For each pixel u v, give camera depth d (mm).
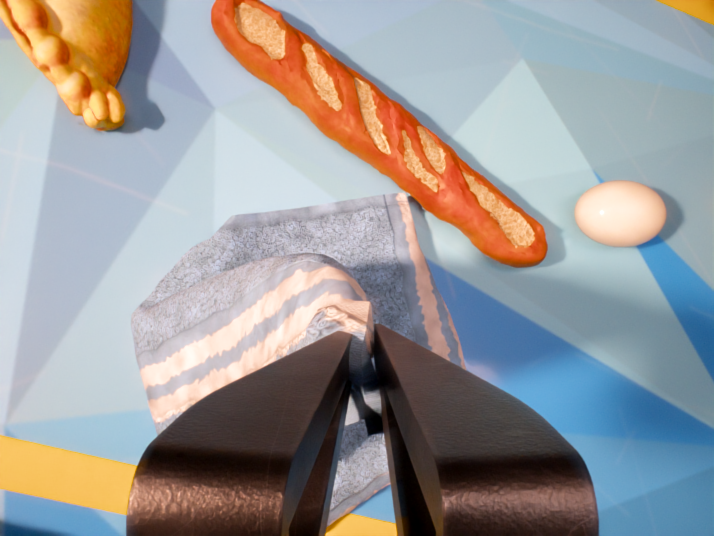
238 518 68
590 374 355
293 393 93
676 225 386
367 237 328
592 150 381
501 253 332
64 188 308
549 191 369
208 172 325
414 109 359
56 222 304
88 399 294
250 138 333
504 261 338
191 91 331
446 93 365
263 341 208
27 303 295
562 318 357
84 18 289
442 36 371
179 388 267
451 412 86
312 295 168
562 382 350
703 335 377
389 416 121
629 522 345
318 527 102
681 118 401
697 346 374
